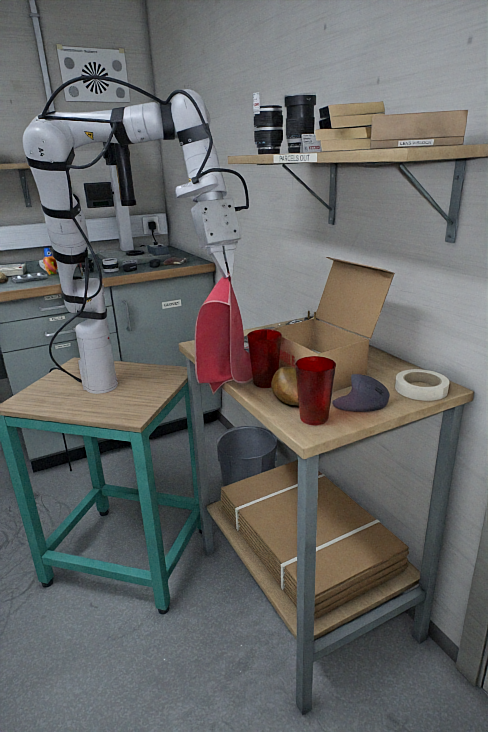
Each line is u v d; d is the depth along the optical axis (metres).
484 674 1.258
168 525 1.876
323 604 1.218
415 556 1.394
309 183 1.456
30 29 2.104
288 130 1.208
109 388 1.439
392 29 1.077
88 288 1.318
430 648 1.382
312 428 0.959
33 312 1.929
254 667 1.348
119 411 1.324
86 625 1.489
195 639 1.432
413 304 1.191
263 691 1.288
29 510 1.498
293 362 1.127
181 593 1.583
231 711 1.246
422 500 1.316
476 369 1.069
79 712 1.260
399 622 1.460
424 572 1.305
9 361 1.950
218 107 1.859
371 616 1.253
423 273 1.143
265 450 2.016
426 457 1.266
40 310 1.939
